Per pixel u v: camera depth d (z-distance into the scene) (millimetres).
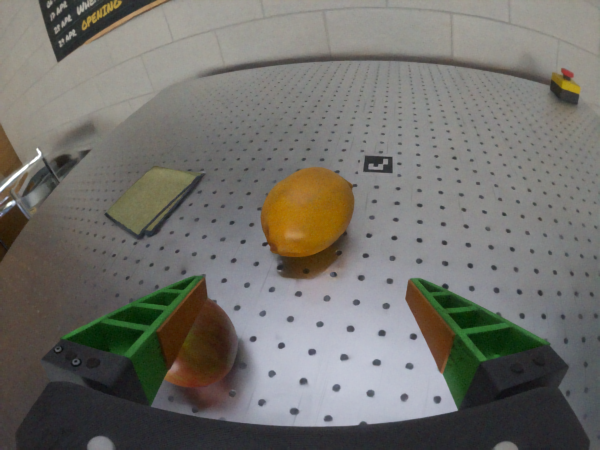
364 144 405
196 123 569
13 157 1920
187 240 332
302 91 584
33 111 1428
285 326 241
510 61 671
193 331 179
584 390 133
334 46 853
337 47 853
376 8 712
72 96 1261
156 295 106
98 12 825
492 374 57
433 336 93
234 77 763
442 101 475
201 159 456
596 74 505
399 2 673
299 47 886
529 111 429
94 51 1013
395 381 193
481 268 241
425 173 343
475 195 304
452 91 505
